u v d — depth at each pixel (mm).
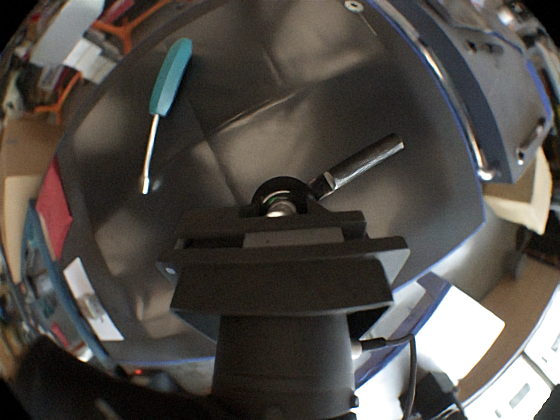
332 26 154
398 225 183
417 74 156
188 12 157
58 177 200
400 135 170
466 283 1065
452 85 442
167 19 901
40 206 203
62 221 209
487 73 148
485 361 569
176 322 218
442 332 207
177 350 230
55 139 726
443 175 171
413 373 62
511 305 718
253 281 66
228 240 90
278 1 150
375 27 149
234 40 164
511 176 175
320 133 176
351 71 161
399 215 181
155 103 154
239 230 81
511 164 171
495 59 132
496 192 797
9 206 281
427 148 169
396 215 182
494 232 988
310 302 58
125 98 180
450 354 214
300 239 77
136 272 212
